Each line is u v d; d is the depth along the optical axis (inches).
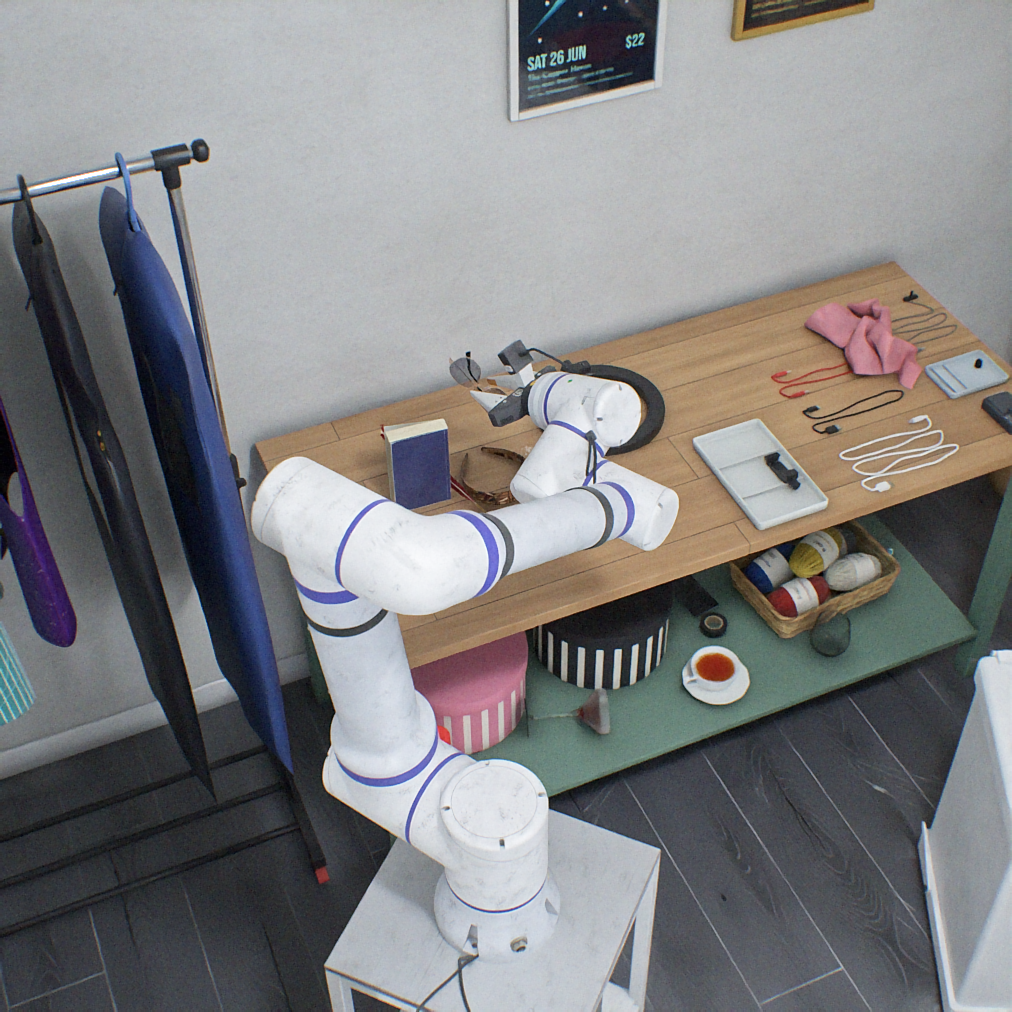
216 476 86.09
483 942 89.59
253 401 115.05
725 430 115.59
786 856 123.60
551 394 93.14
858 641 131.41
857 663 129.62
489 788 86.19
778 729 132.96
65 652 124.10
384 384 119.32
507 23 102.48
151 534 119.58
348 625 75.42
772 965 116.59
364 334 115.22
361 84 101.23
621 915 92.69
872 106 121.28
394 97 102.90
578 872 94.93
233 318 109.33
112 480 83.16
